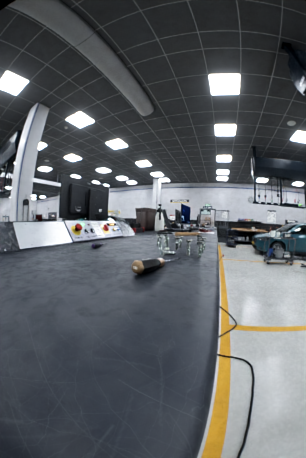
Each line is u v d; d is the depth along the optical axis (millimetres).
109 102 2703
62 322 131
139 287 245
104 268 335
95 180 9751
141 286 250
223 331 1416
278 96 1851
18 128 2762
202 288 246
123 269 337
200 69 1730
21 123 2604
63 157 5533
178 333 135
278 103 2051
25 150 2245
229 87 2049
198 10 525
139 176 9089
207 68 1678
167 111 3134
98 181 10052
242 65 1415
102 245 659
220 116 3099
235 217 9354
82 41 893
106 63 1450
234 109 2716
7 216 12703
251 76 1604
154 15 670
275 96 1886
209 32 901
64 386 61
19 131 2364
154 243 788
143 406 58
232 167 6577
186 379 80
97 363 89
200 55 1405
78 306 169
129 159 6396
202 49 1267
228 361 990
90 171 7802
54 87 1831
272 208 8459
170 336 130
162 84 2213
